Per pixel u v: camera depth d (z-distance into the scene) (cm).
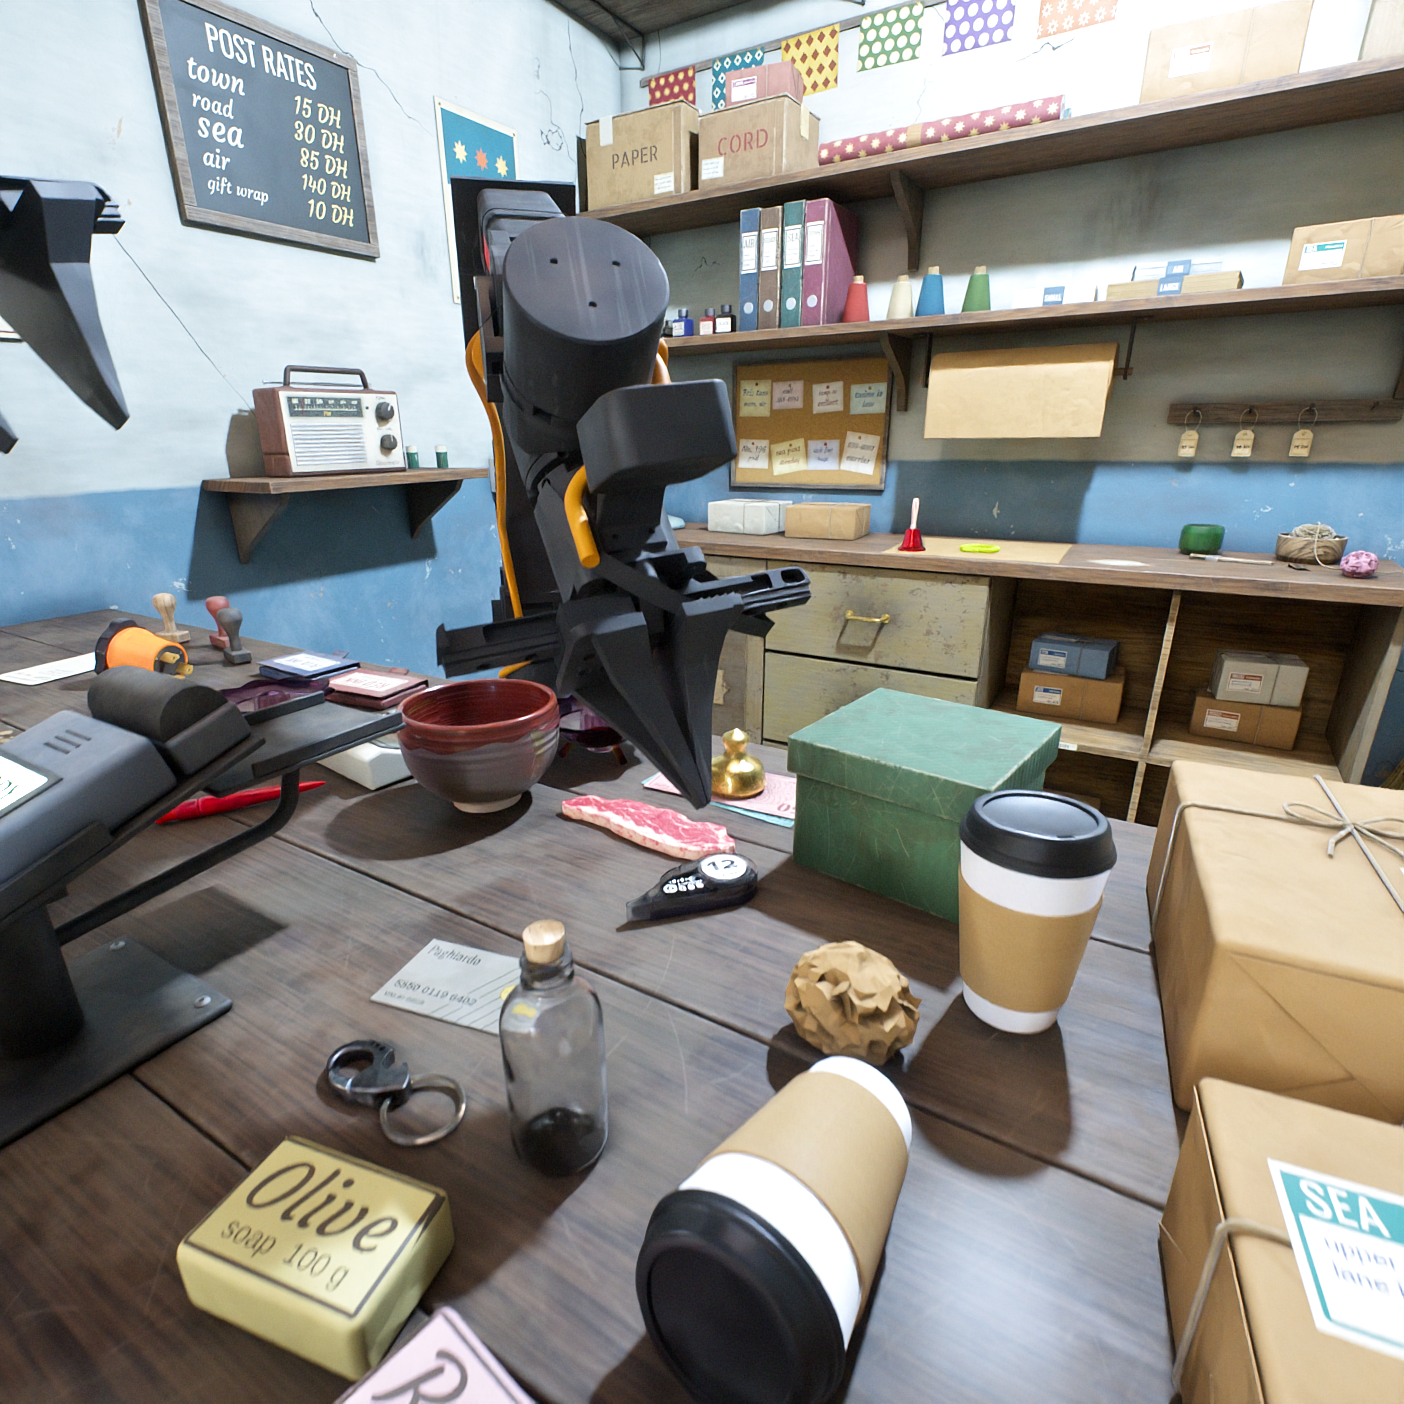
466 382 193.1
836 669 198.1
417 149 171.0
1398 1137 23.8
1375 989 28.5
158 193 131.8
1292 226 157.1
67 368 31.0
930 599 180.4
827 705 202.4
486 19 180.1
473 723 65.9
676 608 32.7
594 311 28.8
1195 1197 24.4
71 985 37.8
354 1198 27.0
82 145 122.2
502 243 37.5
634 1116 33.5
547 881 51.2
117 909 39.3
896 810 46.7
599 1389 24.0
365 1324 23.6
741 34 200.3
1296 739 174.7
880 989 34.6
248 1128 33.2
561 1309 26.2
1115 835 55.8
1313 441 165.0
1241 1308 19.6
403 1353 22.4
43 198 28.5
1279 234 158.5
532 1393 24.1
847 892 49.5
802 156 188.6
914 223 186.4
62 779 33.8
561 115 204.3
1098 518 189.9
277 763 41.4
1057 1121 33.0
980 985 37.5
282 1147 29.0
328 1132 33.0
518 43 188.9
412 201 172.1
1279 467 169.2
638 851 54.7
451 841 56.4
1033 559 170.6
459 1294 26.7
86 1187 30.7
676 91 212.4
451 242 182.0
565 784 65.2
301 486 139.3
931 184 183.8
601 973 42.7
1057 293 164.9
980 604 174.9
